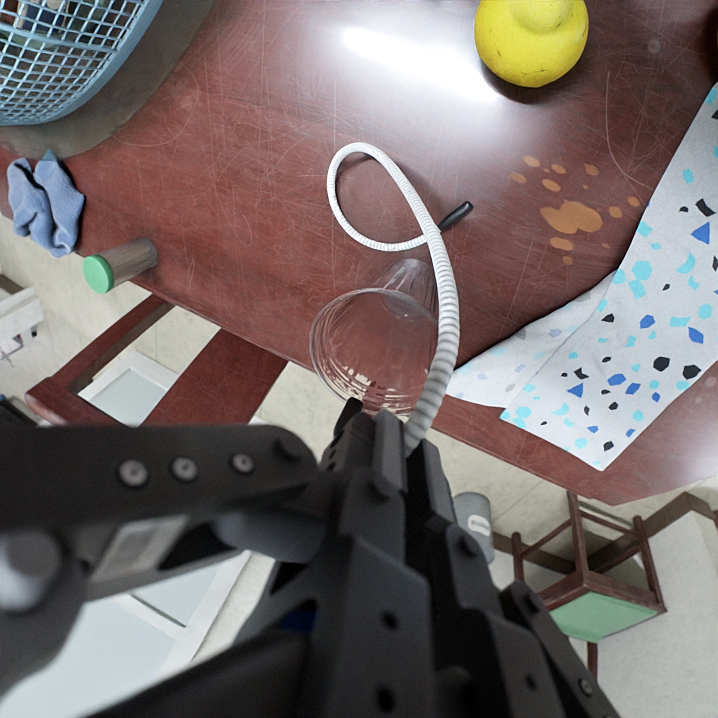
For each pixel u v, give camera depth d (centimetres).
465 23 20.9
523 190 26.2
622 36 18.1
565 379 33.3
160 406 44.8
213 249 37.5
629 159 22.3
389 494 6.3
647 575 112.4
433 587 6.4
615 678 104.1
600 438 35.0
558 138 23.3
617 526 126.6
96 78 25.0
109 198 37.7
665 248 23.4
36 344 206.2
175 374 168.4
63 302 172.1
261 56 25.7
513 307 31.6
